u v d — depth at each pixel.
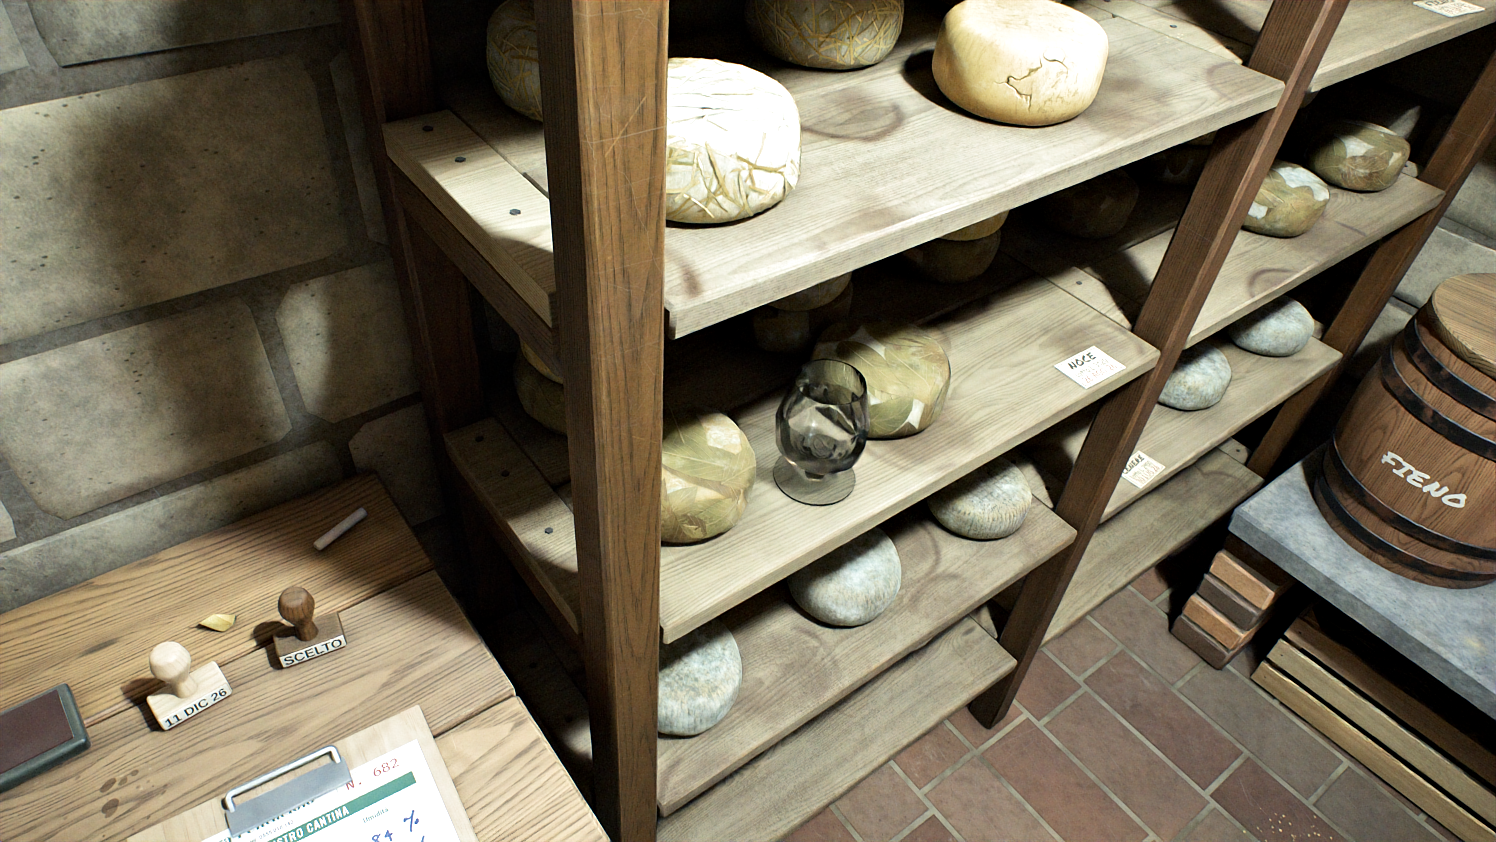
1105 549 1.838
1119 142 0.819
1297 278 1.337
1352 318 1.757
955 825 1.659
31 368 0.760
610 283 0.548
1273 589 1.758
